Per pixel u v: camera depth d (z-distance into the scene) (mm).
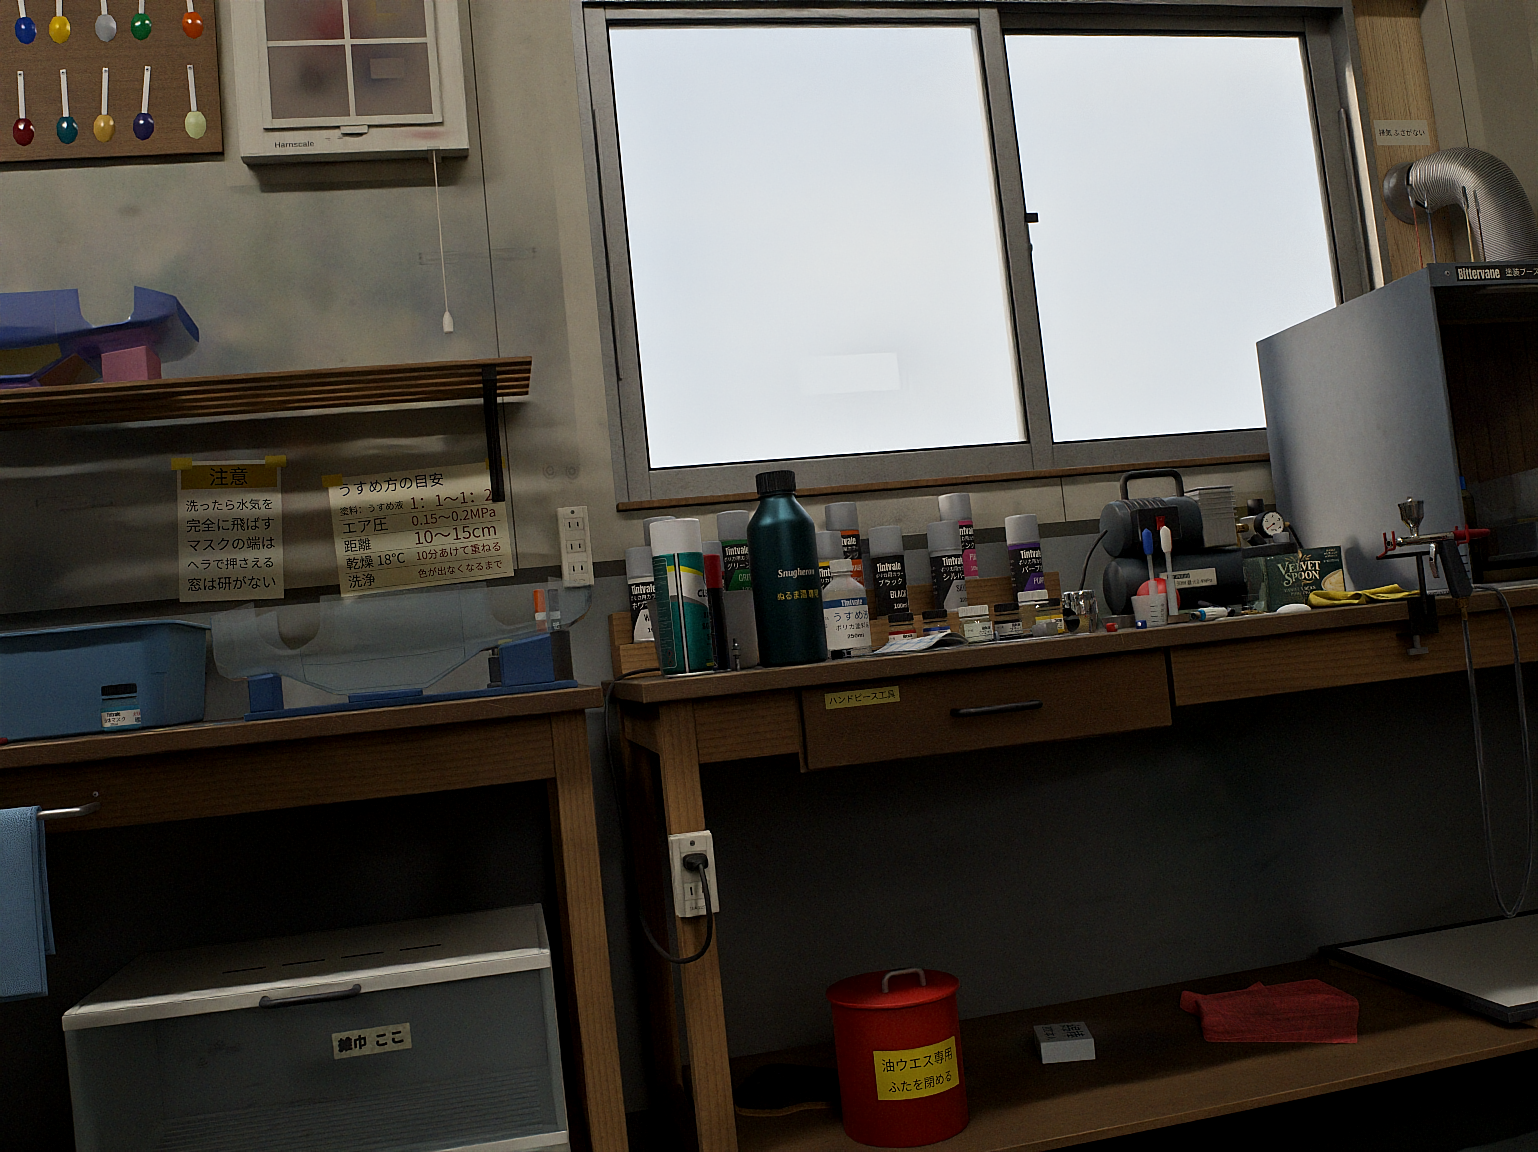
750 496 2116
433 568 2022
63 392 1722
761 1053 2044
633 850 1995
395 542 2014
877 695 1560
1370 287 2460
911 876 2135
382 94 2014
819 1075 1829
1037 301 2338
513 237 2084
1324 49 2489
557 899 1968
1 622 1899
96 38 1970
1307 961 2223
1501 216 2282
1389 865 2304
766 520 1595
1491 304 2079
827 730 1546
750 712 1531
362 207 2042
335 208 2034
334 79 2002
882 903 2123
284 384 1819
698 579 1582
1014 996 2154
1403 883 2307
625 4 2193
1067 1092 1731
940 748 1571
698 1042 1488
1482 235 2320
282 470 1992
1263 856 2257
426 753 1497
